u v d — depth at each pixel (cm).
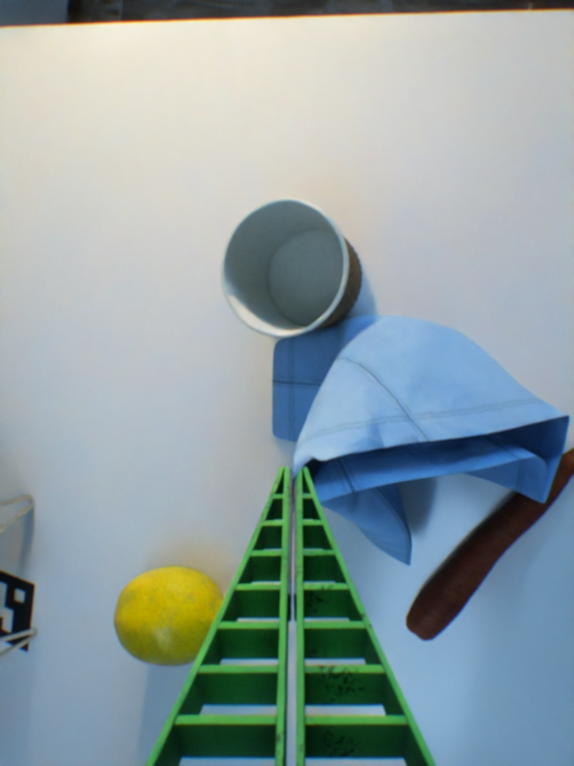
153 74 49.6
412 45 41.7
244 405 48.2
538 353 39.9
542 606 40.7
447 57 40.9
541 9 78.8
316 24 44.2
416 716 44.4
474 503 42.0
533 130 39.2
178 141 49.1
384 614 44.9
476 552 39.9
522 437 40.3
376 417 29.6
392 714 16.5
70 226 53.7
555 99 38.6
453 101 40.9
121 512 53.4
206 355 49.3
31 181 55.1
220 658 18.6
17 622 58.9
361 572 45.4
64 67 53.0
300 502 22.5
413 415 31.2
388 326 38.1
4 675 60.1
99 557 54.7
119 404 52.8
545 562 40.4
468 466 32.8
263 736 15.7
